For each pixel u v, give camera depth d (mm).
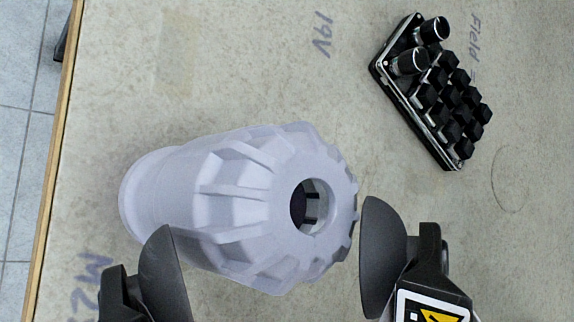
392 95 385
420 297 111
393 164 391
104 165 257
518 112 512
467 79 407
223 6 306
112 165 259
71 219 246
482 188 464
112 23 264
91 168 253
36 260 236
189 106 288
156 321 132
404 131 402
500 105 491
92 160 253
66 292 242
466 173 450
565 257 554
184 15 289
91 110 254
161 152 232
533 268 511
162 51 280
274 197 129
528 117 523
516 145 505
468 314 104
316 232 141
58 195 243
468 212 448
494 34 492
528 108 524
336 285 348
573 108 588
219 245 143
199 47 294
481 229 459
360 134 371
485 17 484
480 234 458
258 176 130
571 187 573
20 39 890
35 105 898
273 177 130
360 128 371
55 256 240
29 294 234
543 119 543
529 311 501
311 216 161
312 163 138
